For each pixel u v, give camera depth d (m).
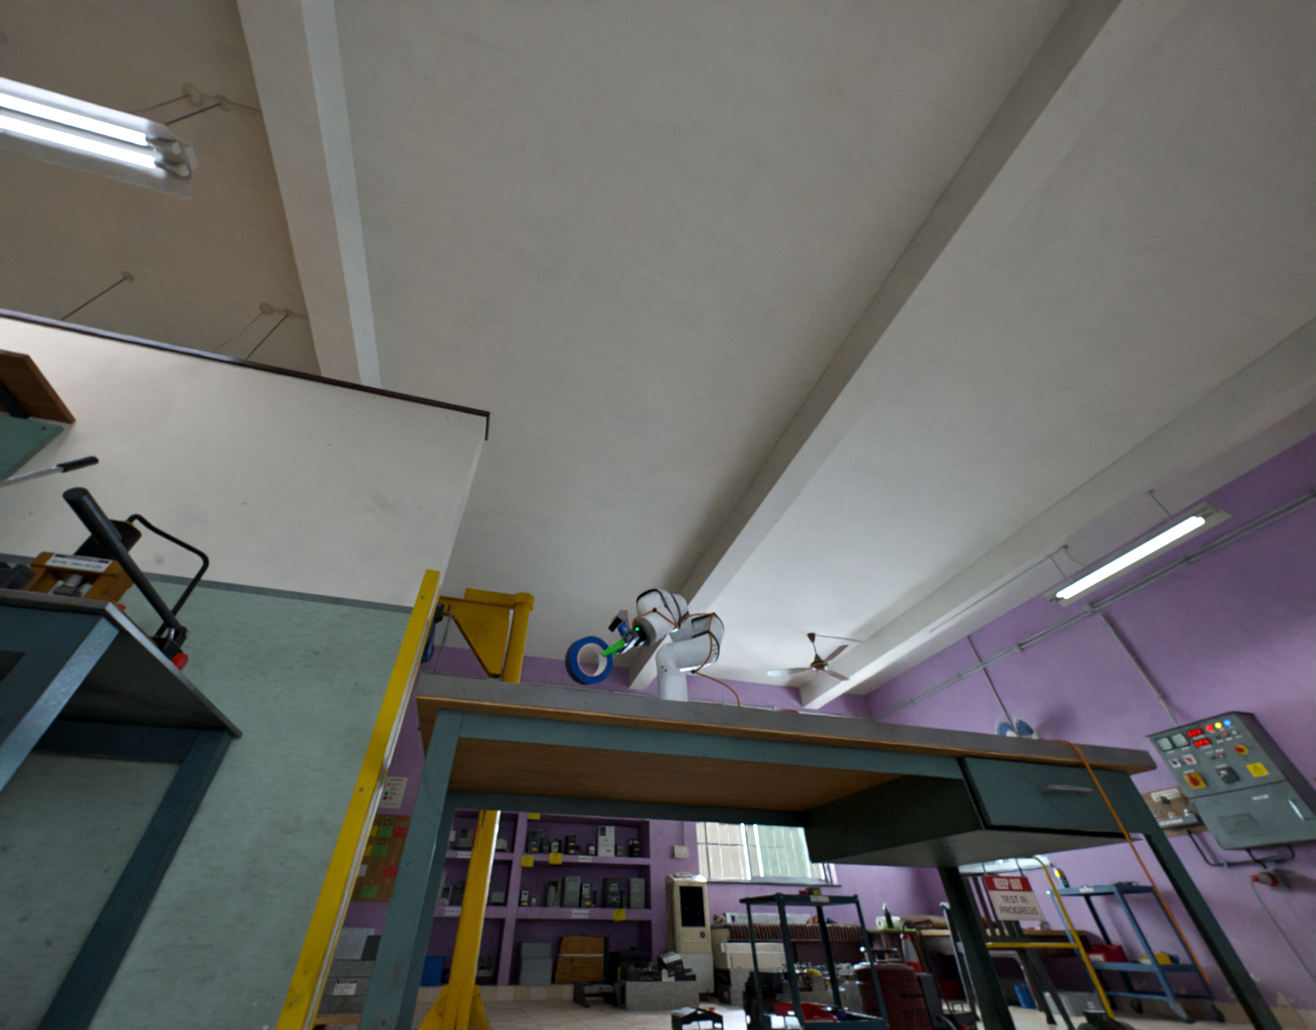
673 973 4.114
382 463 1.759
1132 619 4.541
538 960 4.722
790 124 2.299
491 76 2.176
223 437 1.652
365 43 2.097
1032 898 3.487
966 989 3.622
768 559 4.930
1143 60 2.126
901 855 1.342
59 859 0.947
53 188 2.510
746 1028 3.081
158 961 0.899
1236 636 3.877
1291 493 3.729
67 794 1.007
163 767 1.073
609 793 1.407
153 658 0.809
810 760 1.016
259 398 1.800
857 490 4.168
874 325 2.862
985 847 1.220
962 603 4.988
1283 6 2.002
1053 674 5.105
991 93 2.211
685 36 2.076
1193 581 4.180
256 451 1.651
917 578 5.176
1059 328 3.057
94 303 2.966
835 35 2.072
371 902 4.691
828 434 3.325
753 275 2.822
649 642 1.334
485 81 2.189
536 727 0.916
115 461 1.496
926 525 4.515
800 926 5.053
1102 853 4.453
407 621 1.419
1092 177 2.453
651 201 2.542
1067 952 4.313
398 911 0.705
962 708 6.024
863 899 5.824
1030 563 4.449
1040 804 1.069
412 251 2.732
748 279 2.840
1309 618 3.540
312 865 1.036
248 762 1.118
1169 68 2.145
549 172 2.447
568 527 4.561
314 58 1.940
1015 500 4.253
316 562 1.460
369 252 2.737
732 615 5.786
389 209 2.575
